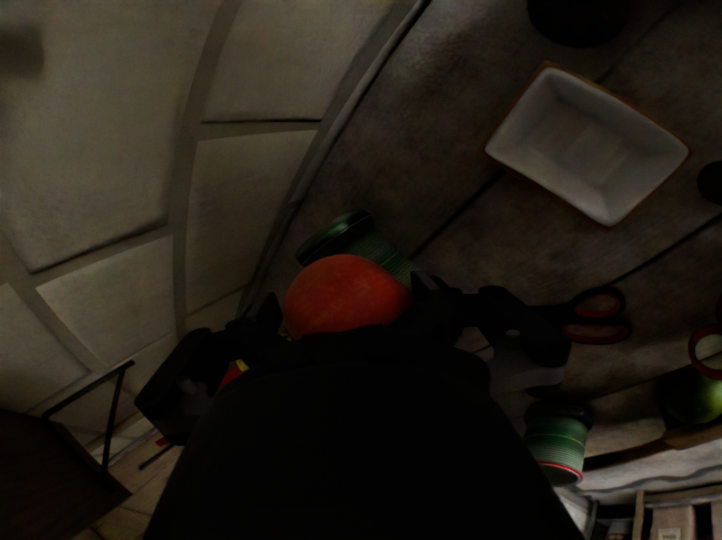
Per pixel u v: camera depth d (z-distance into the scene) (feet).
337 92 0.785
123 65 0.318
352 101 0.880
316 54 0.587
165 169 0.598
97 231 0.572
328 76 0.692
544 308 0.908
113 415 0.954
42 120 0.288
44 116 0.285
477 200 0.867
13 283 0.451
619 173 0.563
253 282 1.759
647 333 0.772
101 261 0.659
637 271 0.714
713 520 2.631
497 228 0.882
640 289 0.729
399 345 0.271
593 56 0.482
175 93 0.444
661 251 0.647
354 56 0.674
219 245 1.088
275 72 0.566
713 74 0.348
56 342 0.696
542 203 0.770
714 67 0.337
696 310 0.648
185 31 0.337
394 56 0.707
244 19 0.385
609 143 0.540
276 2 0.384
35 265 0.476
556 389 0.271
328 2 0.447
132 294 0.877
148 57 0.337
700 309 0.640
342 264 0.547
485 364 0.268
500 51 0.585
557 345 0.258
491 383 0.265
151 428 2.993
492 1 0.500
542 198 0.762
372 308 0.500
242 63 0.485
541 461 0.833
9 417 0.552
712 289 0.596
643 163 0.505
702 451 3.239
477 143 0.769
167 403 0.257
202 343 0.374
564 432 0.923
